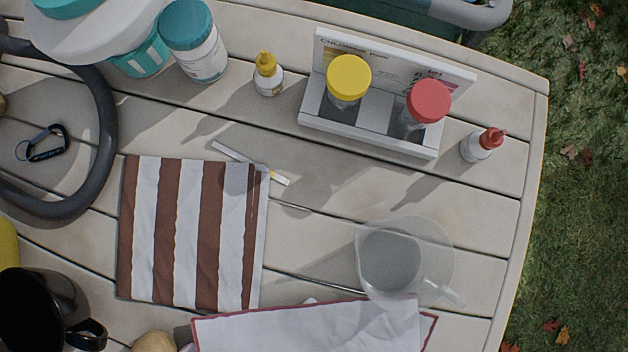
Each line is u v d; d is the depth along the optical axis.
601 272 1.103
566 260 1.113
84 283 0.378
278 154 0.401
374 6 0.719
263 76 0.368
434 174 0.402
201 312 0.376
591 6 1.264
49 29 0.257
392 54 0.314
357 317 0.363
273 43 0.420
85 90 0.412
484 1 1.237
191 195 0.390
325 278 0.382
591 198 1.145
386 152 0.401
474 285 0.380
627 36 1.254
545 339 1.070
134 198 0.386
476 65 0.418
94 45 0.261
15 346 0.287
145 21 0.280
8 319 0.304
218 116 0.415
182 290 0.374
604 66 1.226
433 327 0.371
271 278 0.382
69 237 0.386
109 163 0.383
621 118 1.193
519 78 0.415
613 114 1.195
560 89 1.206
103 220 0.389
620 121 1.191
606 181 1.155
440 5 0.596
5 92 0.413
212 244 0.382
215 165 0.395
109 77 0.414
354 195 0.395
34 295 0.348
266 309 0.363
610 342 1.057
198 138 0.403
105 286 0.378
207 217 0.386
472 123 0.413
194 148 0.402
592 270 1.105
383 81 0.370
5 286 0.306
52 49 0.259
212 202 0.389
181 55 0.343
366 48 0.316
